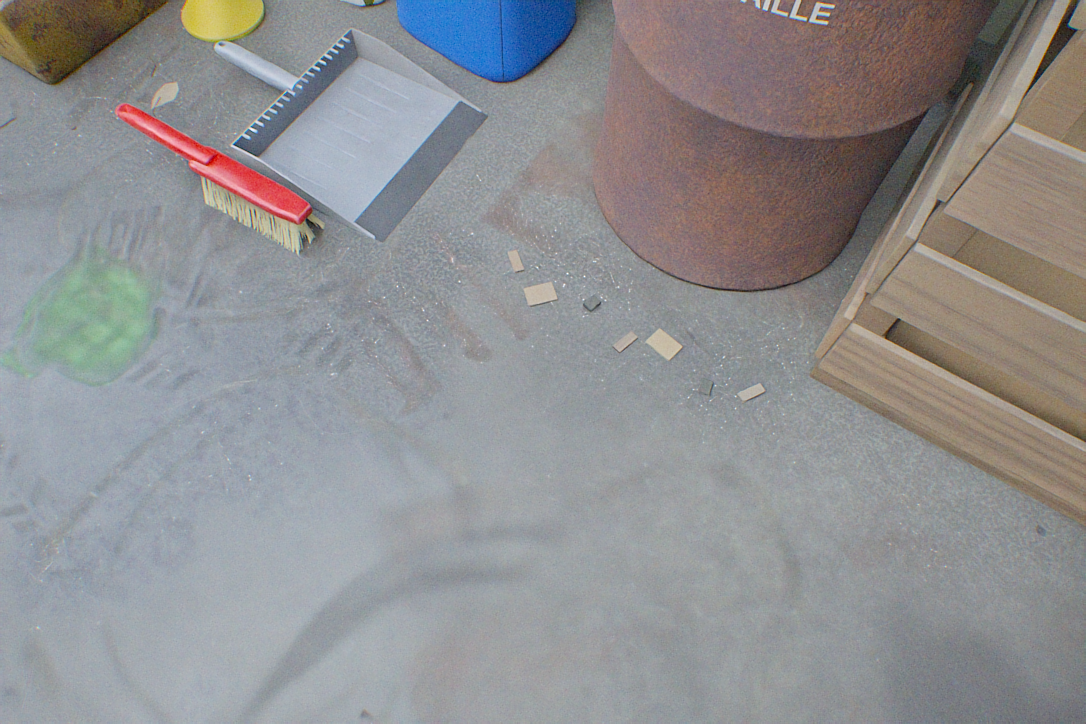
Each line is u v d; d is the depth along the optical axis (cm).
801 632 69.3
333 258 87.1
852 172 69.7
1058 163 46.5
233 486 74.4
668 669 67.6
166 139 85.7
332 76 98.9
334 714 65.3
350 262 86.9
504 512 73.8
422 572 71.0
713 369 81.5
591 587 70.7
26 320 82.4
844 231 82.9
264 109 97.5
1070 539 73.8
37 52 94.2
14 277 85.0
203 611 69.0
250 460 75.7
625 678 67.1
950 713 66.4
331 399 78.9
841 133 63.1
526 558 71.8
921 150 96.7
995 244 71.9
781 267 82.9
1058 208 48.8
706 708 66.2
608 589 70.7
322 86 98.0
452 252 87.8
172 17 105.0
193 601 69.4
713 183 71.8
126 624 68.3
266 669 66.8
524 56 97.6
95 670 66.5
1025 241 52.0
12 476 74.4
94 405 78.1
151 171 92.4
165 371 80.0
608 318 84.2
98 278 85.2
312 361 80.9
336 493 74.3
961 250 73.4
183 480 74.6
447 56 101.2
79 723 64.6
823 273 87.6
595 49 103.9
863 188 74.0
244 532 72.4
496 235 89.1
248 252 87.2
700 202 74.8
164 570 70.6
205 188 88.4
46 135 94.7
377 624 68.8
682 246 82.0
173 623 68.4
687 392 80.2
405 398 79.2
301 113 96.8
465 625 68.9
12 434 76.4
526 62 98.6
